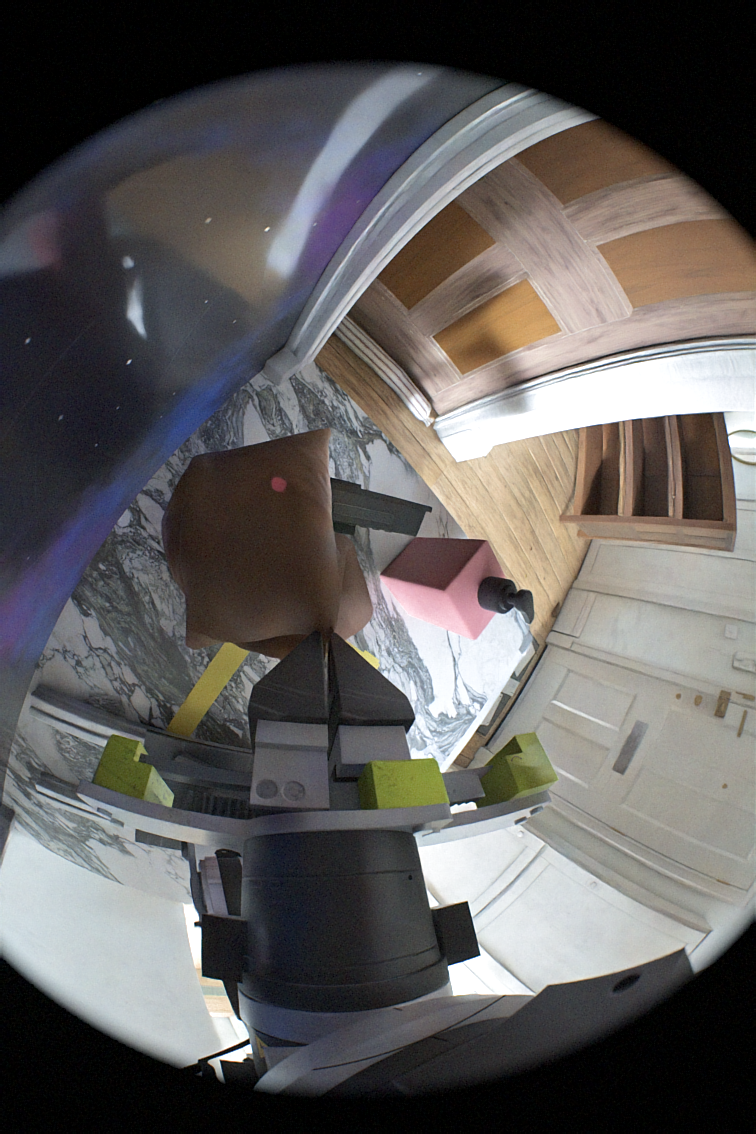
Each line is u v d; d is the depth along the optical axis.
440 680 0.466
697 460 1.123
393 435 1.183
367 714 0.095
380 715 0.096
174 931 0.415
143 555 0.266
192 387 0.184
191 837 0.067
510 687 1.777
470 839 1.157
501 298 0.626
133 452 0.179
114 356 0.084
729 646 0.859
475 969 0.655
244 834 0.062
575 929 0.482
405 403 1.165
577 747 1.326
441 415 1.236
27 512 0.095
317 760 0.085
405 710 0.099
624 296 0.364
